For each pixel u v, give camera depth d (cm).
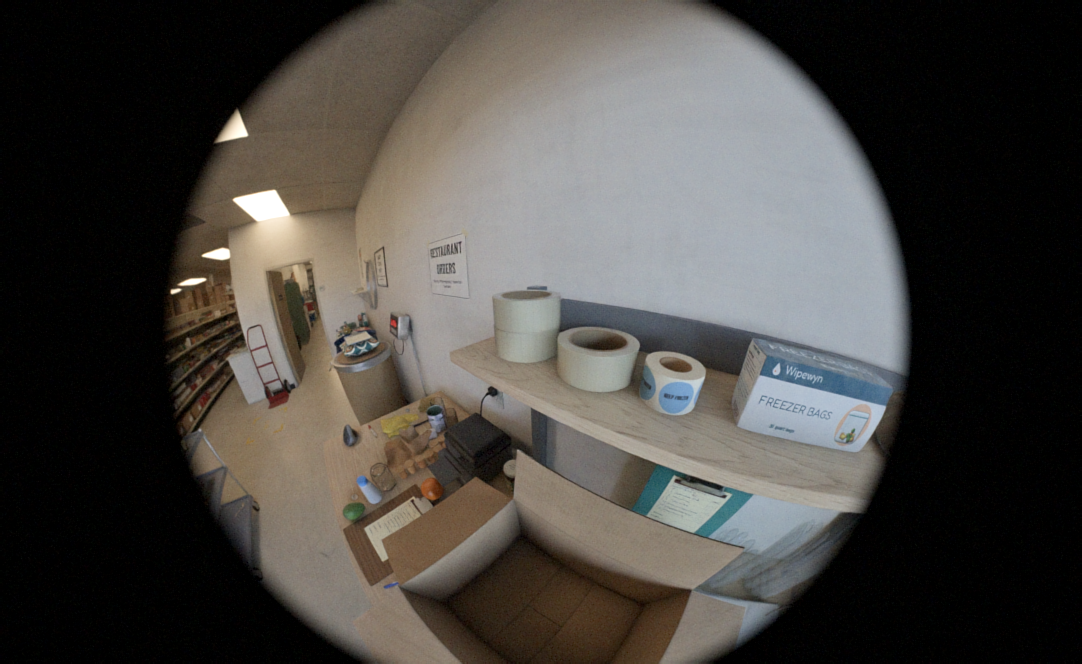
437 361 110.9
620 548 22.8
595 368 23.7
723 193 22.4
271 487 72.7
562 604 26.3
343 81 38.6
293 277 375.5
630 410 21.1
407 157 85.6
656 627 12.0
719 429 16.1
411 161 82.9
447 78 50.5
